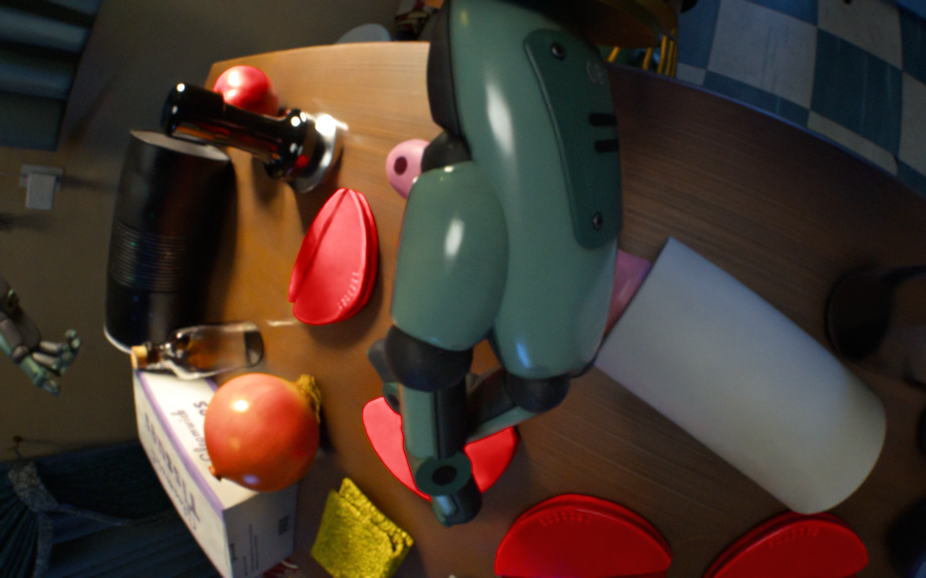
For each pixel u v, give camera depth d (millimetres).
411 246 61
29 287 389
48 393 459
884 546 69
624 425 138
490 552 167
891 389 80
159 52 469
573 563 134
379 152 195
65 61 279
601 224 60
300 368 230
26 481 327
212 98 137
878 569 68
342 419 212
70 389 514
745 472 85
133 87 459
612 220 63
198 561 908
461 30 50
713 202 120
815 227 100
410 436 72
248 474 161
